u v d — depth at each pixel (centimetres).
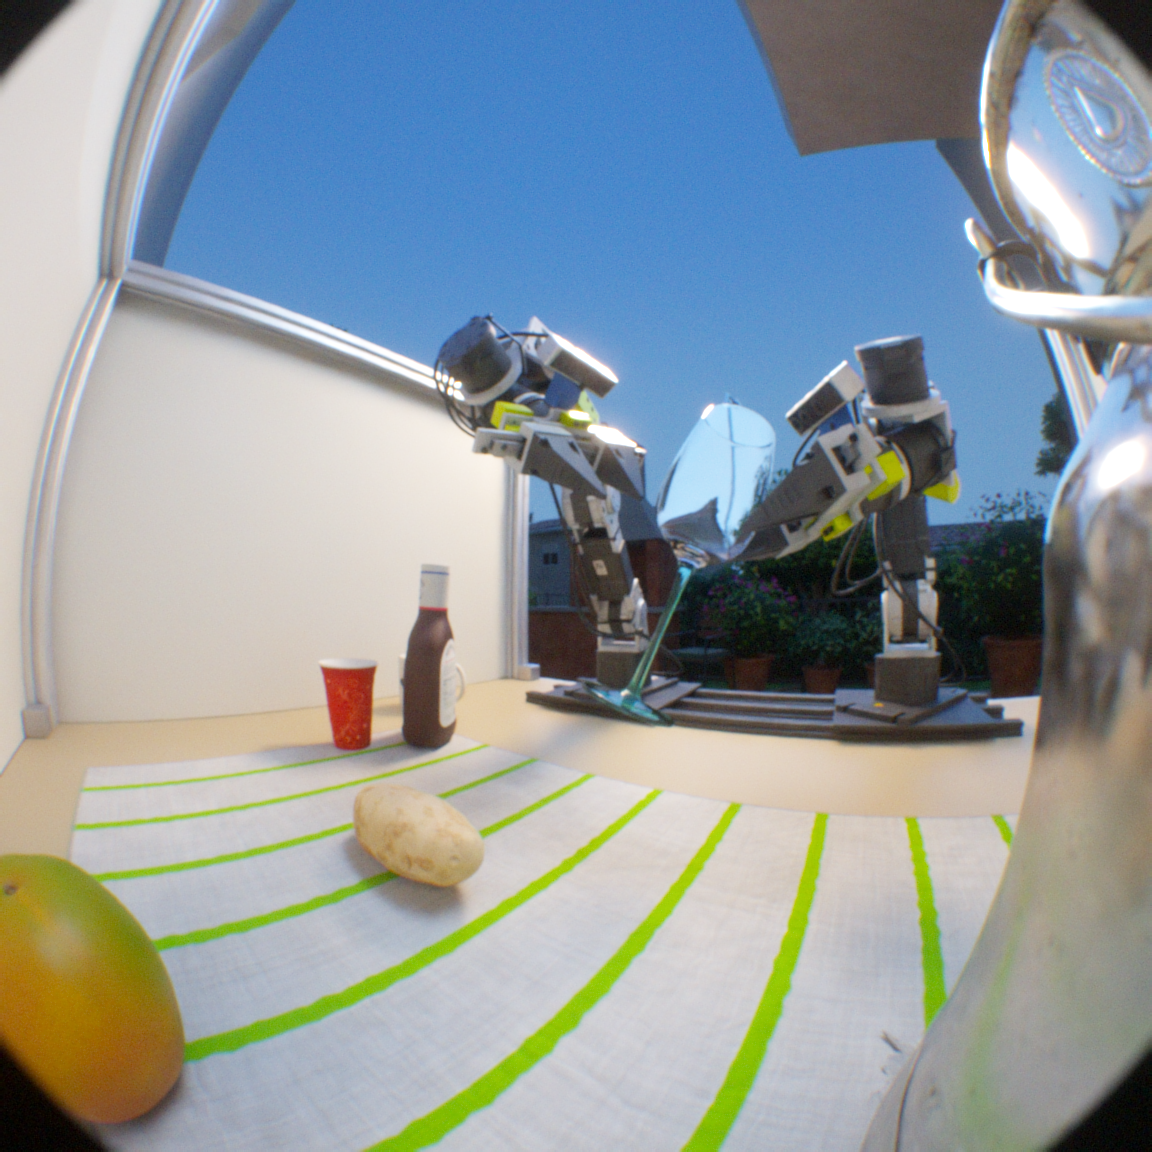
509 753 50.1
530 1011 12.8
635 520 428.0
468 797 37.0
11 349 12.2
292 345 61.5
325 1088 6.1
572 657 447.5
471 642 96.0
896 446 27.8
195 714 46.4
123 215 21.6
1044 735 5.4
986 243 7.0
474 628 97.1
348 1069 7.5
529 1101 7.6
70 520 31.8
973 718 37.8
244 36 31.2
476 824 31.7
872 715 46.3
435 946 16.7
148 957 5.5
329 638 67.8
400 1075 8.0
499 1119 6.6
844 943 14.5
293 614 62.6
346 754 44.6
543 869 25.6
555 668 458.5
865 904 17.1
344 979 12.7
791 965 14.1
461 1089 7.9
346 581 71.5
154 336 40.1
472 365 37.4
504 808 35.1
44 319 16.7
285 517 62.1
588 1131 6.2
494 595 103.1
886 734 44.3
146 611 41.8
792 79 69.8
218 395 51.1
